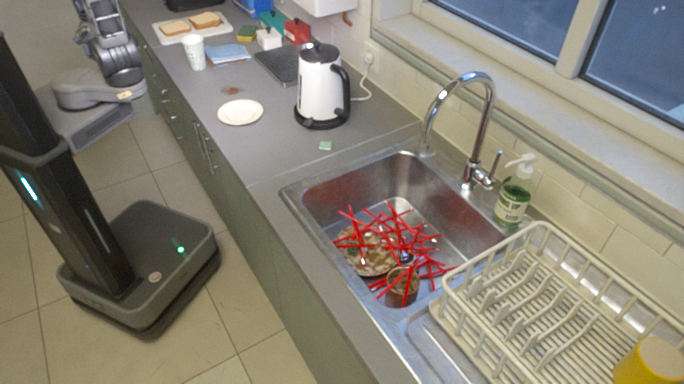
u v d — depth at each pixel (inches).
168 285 70.33
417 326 36.34
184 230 77.68
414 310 37.11
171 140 112.43
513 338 34.62
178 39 72.13
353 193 52.14
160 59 68.17
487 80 38.35
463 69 48.95
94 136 55.43
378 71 61.76
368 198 54.11
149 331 70.18
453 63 49.92
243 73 65.29
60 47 99.71
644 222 36.44
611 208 38.62
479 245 46.97
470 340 34.47
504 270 38.20
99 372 69.75
